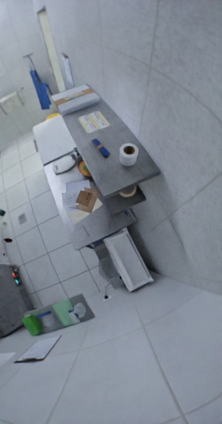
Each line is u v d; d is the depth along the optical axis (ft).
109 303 3.937
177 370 0.765
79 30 1.162
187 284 2.591
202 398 0.345
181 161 1.375
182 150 1.274
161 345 1.251
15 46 2.948
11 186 7.780
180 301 2.093
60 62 3.120
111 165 1.873
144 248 5.038
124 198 2.809
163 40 0.568
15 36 2.361
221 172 0.957
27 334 3.212
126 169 1.857
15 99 5.841
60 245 6.956
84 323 3.017
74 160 4.669
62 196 4.452
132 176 1.832
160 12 0.317
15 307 4.566
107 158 1.901
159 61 0.784
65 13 0.878
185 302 1.968
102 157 1.906
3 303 4.070
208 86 0.618
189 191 1.487
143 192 2.818
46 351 1.919
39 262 6.755
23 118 7.582
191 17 0.231
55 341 2.331
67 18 1.006
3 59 3.281
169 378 0.708
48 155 4.921
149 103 1.293
